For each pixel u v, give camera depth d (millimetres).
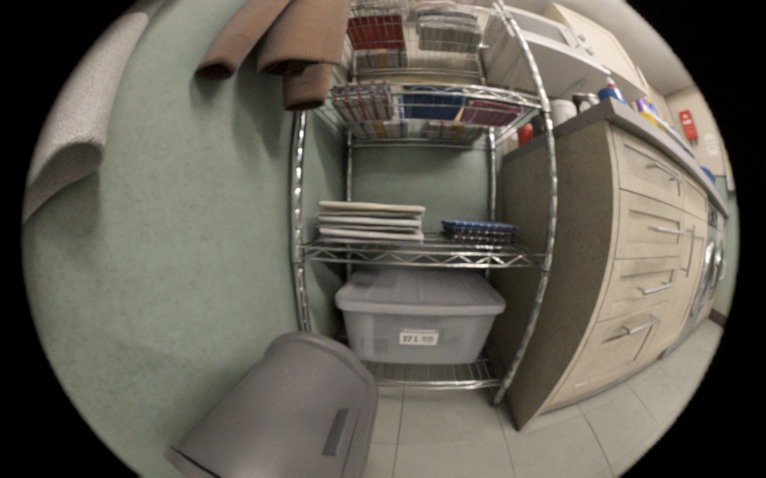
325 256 730
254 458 80
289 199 487
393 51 645
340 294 591
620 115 173
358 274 783
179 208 203
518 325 587
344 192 894
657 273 231
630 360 264
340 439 142
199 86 176
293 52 200
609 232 255
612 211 245
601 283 266
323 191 685
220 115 238
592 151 276
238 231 325
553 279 440
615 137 215
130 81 67
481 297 567
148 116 120
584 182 321
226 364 260
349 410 188
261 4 127
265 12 133
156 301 162
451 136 747
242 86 259
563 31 305
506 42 415
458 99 451
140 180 137
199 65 145
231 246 309
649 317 238
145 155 136
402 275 790
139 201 141
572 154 346
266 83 317
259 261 385
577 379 292
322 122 615
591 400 329
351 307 536
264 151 370
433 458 311
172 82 129
